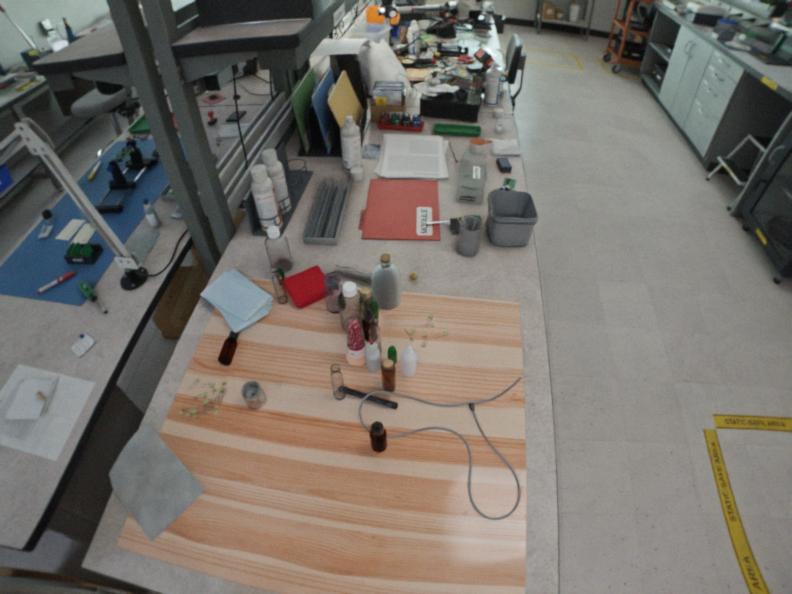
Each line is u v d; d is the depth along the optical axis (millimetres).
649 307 2116
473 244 1179
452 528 751
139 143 1740
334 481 816
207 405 924
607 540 1396
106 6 3775
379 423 787
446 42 2422
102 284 1177
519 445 855
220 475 820
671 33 3743
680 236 2488
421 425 892
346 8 1190
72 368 983
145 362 1718
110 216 1393
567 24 5310
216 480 812
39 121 3283
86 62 872
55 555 1354
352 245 1254
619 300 2152
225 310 1072
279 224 1297
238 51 843
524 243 1226
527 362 986
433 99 1702
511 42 2261
